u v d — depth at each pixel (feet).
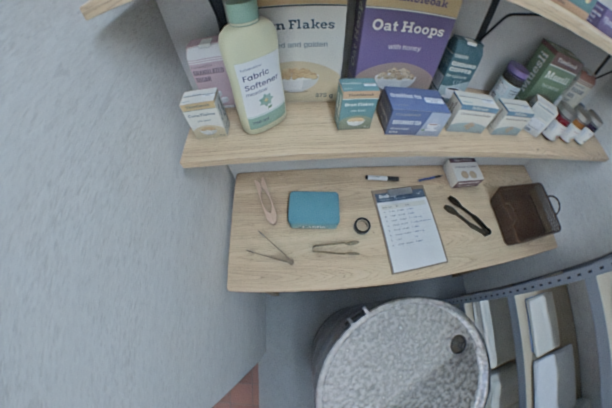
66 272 0.620
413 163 2.956
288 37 1.217
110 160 0.921
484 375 1.705
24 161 0.471
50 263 0.554
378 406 1.754
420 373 1.876
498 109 1.249
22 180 0.466
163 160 1.416
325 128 1.535
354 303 4.744
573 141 1.459
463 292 4.595
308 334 4.481
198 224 1.935
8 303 0.359
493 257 2.274
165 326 1.235
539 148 1.414
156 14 1.151
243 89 1.197
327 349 2.225
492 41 1.322
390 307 2.194
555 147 1.419
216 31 1.397
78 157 0.722
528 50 1.291
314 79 1.497
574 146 1.426
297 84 1.537
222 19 1.310
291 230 2.616
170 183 1.503
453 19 1.026
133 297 0.999
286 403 3.763
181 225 1.631
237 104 1.319
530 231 2.351
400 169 2.938
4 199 0.397
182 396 1.201
